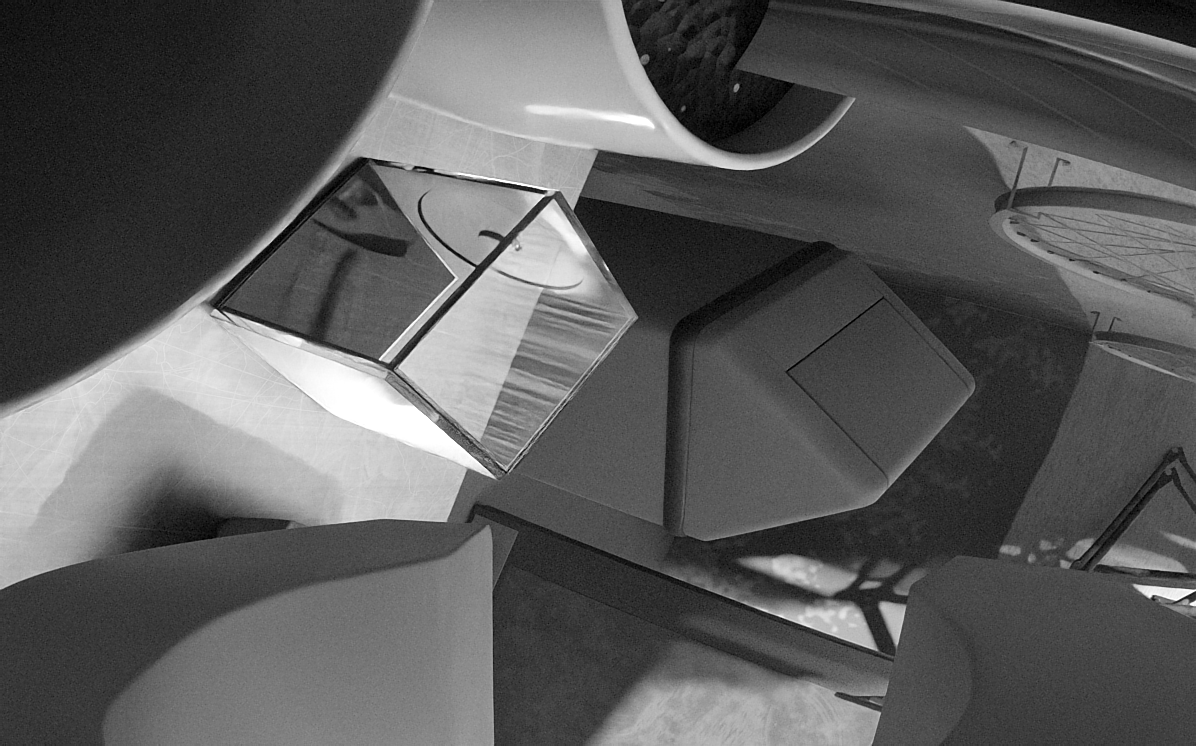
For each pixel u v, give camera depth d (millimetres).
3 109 173
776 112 265
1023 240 1043
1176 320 1629
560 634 1859
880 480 1072
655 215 1409
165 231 154
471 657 97
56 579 60
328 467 359
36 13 175
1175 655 53
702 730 1692
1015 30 181
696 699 1709
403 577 77
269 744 62
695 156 213
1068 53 198
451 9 187
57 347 134
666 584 1776
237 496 328
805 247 1282
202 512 317
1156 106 190
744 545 2767
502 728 1887
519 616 1907
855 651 1592
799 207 1701
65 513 270
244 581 66
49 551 269
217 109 165
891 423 1132
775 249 1287
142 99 171
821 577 2647
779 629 1663
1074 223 1122
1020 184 1014
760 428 1092
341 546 84
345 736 72
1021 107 205
